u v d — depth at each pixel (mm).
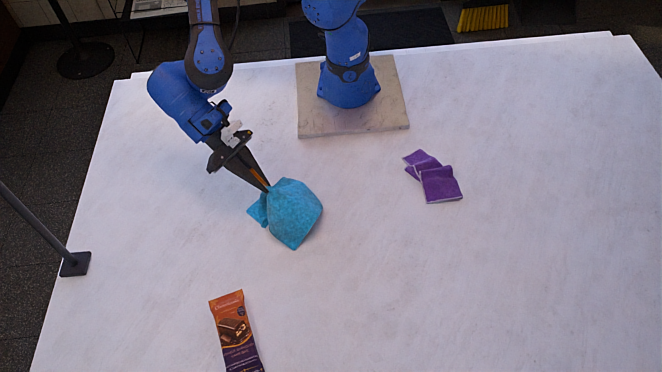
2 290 1925
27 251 2028
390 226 1180
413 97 1442
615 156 1271
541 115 1371
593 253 1108
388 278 1099
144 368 1007
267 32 2838
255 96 1481
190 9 1024
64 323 1076
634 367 957
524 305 1044
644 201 1184
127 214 1243
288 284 1103
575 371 959
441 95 1441
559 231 1147
